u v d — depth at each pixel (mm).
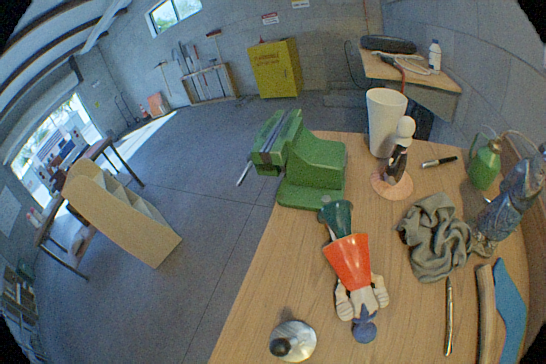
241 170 1903
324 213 272
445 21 376
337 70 2490
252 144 2172
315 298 247
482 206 237
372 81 2401
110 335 860
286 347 134
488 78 254
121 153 3389
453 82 486
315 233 321
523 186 87
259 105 2905
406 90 616
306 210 358
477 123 382
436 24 468
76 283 1265
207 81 3354
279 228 345
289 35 2287
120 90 4178
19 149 1358
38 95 1576
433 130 822
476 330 105
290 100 2792
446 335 130
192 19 2318
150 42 2789
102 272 1354
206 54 2874
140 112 4706
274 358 193
